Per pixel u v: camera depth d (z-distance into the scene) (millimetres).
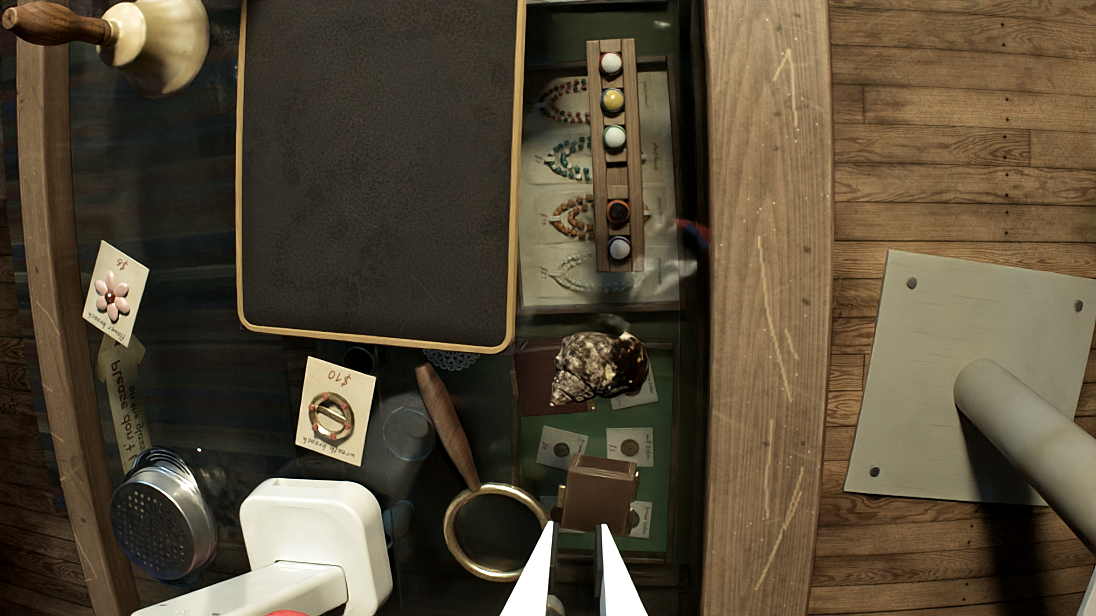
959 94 1258
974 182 1278
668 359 1026
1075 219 1250
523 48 467
